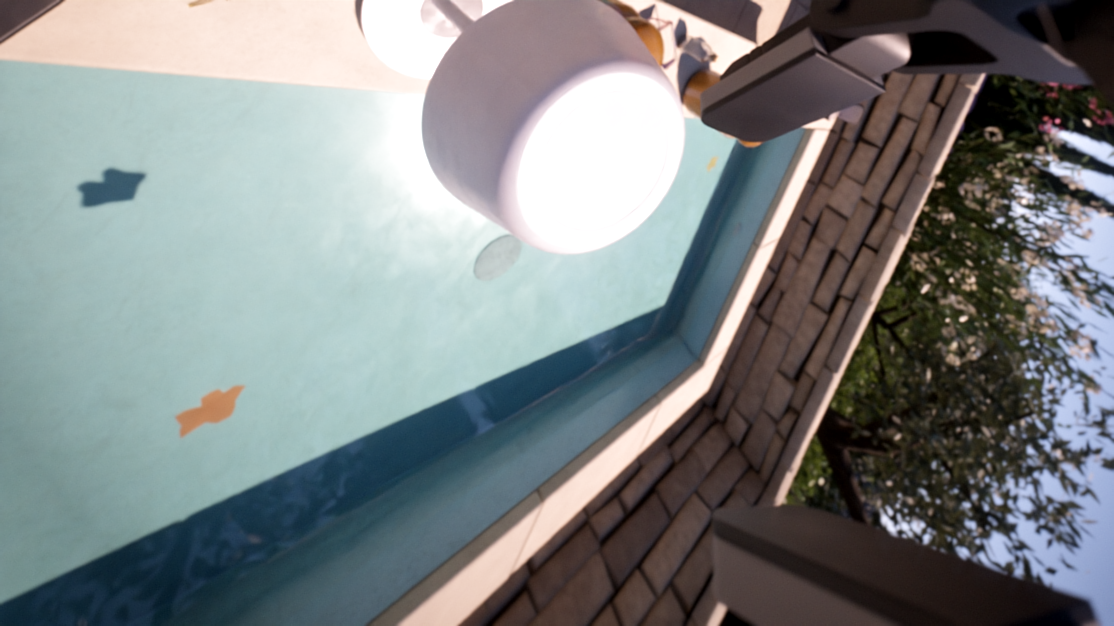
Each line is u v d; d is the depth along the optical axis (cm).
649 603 156.7
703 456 218.3
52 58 30.9
